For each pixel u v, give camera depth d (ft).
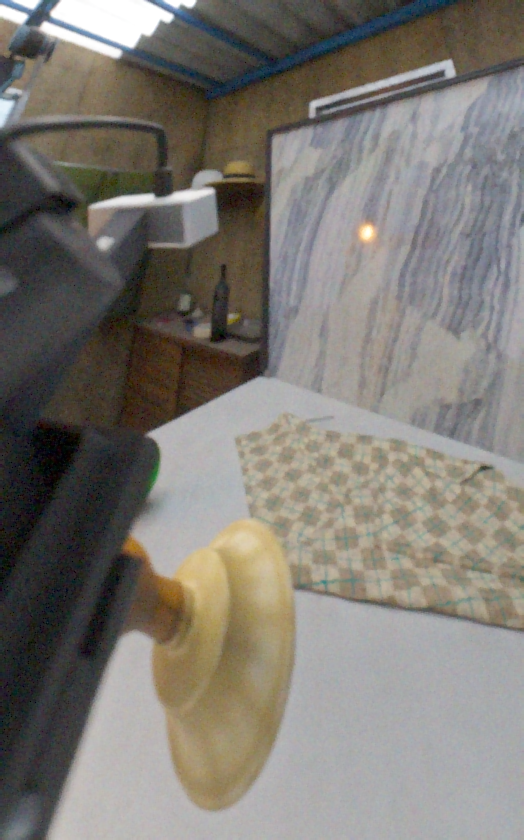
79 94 5.978
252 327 4.914
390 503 1.599
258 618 0.541
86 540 0.325
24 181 0.344
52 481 0.367
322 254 3.243
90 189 5.210
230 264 5.955
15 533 0.317
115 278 0.407
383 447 1.999
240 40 6.660
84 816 0.767
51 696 0.257
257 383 3.000
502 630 1.107
